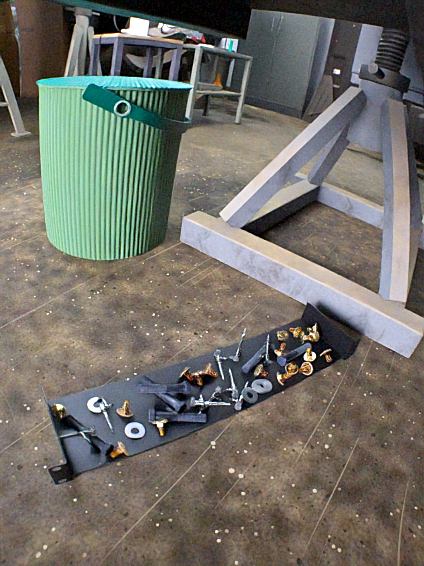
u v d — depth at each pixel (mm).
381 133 695
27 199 857
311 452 393
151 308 581
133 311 567
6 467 306
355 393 485
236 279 694
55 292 570
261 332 575
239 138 1863
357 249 908
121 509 299
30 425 357
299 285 648
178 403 412
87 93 466
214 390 449
